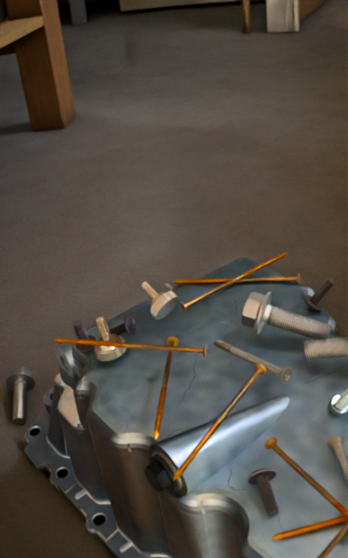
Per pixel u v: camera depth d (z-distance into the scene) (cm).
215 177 83.2
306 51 144.4
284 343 36.5
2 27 83.6
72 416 35.6
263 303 35.0
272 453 29.9
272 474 27.9
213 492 28.0
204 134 97.0
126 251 67.7
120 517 36.1
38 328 56.4
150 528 34.8
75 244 69.1
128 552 36.6
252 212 74.7
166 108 109.1
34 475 42.4
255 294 35.9
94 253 67.4
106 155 91.2
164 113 106.7
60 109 100.7
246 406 32.4
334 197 78.0
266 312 35.6
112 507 36.5
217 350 36.0
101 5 239.5
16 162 91.1
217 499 27.9
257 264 43.4
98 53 154.2
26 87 97.2
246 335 37.1
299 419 31.7
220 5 213.4
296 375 34.4
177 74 129.3
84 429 35.4
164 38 164.8
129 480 32.2
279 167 85.6
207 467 28.0
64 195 80.0
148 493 32.9
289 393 33.2
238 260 43.8
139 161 88.6
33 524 38.9
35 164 89.9
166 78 127.0
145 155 90.5
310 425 31.4
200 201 77.3
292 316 35.7
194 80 124.5
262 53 143.3
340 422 31.6
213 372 34.4
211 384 33.7
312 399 32.9
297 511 27.2
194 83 122.5
